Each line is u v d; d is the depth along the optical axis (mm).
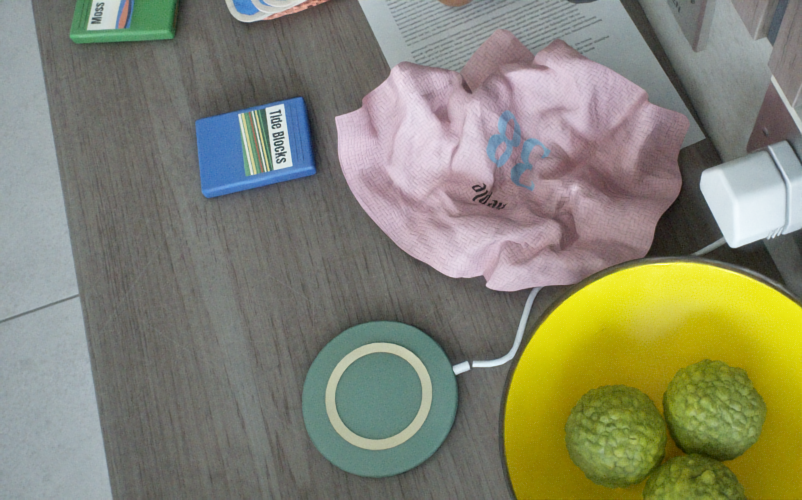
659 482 535
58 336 1228
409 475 607
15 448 1172
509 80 681
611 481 549
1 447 1174
